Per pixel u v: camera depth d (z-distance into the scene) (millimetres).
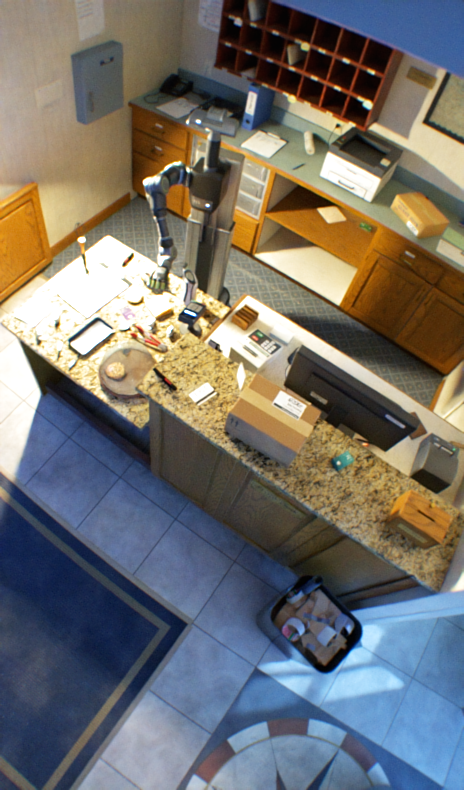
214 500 2130
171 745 1867
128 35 2514
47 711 1860
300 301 3372
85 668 1990
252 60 2729
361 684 2114
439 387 3093
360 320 3327
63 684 1935
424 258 2559
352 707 2051
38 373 2500
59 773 1734
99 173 3158
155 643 2102
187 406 1567
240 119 2961
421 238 2546
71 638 2051
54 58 2193
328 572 1961
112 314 2128
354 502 1473
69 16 2095
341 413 1636
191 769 1823
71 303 2123
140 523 2401
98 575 2229
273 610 1975
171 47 2902
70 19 2112
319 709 2031
